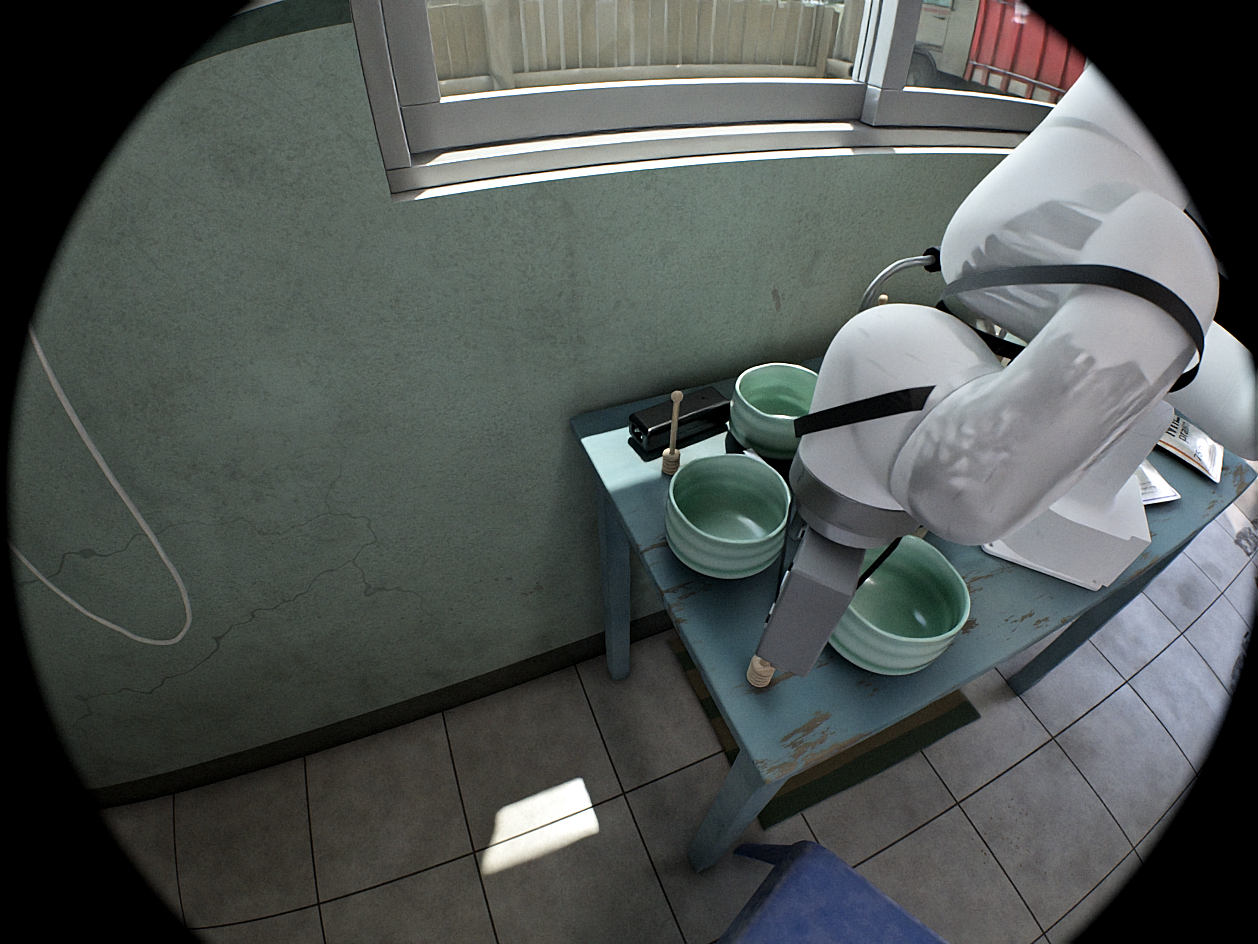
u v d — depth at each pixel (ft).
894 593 1.642
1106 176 0.605
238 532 2.105
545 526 2.825
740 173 1.902
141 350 1.503
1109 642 4.095
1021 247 0.675
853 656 1.433
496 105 1.663
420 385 2.001
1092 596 1.676
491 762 3.517
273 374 1.745
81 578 1.911
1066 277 0.606
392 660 3.115
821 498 0.916
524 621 3.365
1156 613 4.269
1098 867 2.920
